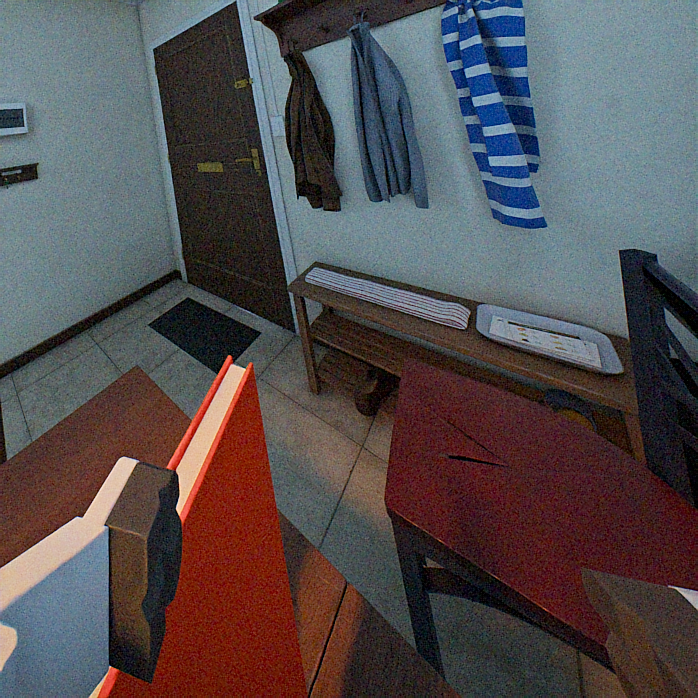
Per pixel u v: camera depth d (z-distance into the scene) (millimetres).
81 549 52
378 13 1216
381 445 1027
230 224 1954
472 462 594
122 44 2513
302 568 304
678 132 744
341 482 942
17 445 1224
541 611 419
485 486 555
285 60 1439
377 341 1194
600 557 454
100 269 2067
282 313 1668
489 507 526
